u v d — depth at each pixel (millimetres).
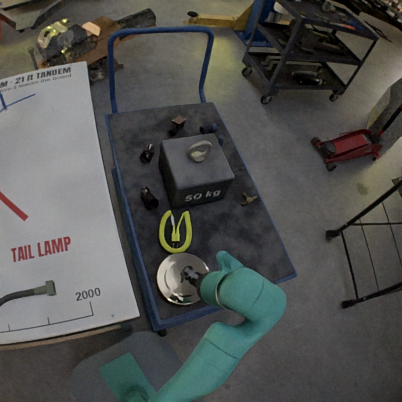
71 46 1815
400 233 1993
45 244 603
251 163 2018
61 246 609
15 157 693
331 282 1675
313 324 1521
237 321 1464
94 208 670
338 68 3088
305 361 1403
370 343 1503
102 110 2009
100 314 556
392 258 1857
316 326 1517
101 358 1000
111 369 978
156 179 1097
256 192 1156
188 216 1025
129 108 2065
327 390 1323
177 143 1007
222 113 2218
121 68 2287
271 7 2544
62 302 550
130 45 2486
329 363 1412
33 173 682
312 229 1843
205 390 366
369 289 1696
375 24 5084
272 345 1426
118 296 583
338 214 1950
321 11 1909
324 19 1805
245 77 2532
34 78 853
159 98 2174
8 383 1035
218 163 997
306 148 2214
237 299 398
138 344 1058
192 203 1045
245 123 2212
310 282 1651
